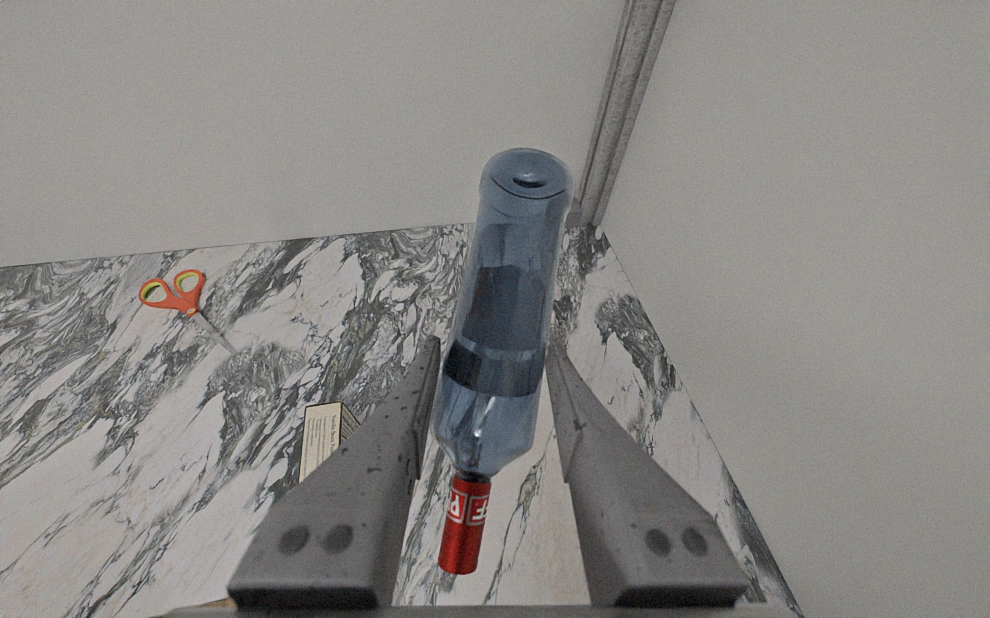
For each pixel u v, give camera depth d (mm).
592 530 80
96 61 354
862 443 259
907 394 229
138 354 443
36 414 396
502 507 366
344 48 385
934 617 231
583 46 430
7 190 432
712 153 358
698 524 70
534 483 381
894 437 239
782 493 332
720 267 368
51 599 308
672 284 450
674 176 419
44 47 339
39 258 510
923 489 227
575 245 596
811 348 286
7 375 419
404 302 510
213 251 547
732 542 359
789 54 271
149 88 380
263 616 59
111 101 382
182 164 447
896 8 208
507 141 508
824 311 272
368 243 574
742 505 379
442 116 463
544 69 442
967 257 194
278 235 558
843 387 266
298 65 389
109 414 400
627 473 80
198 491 361
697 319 414
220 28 353
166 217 499
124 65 361
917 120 206
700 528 70
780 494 334
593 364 468
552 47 424
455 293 524
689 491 384
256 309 490
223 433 394
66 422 392
